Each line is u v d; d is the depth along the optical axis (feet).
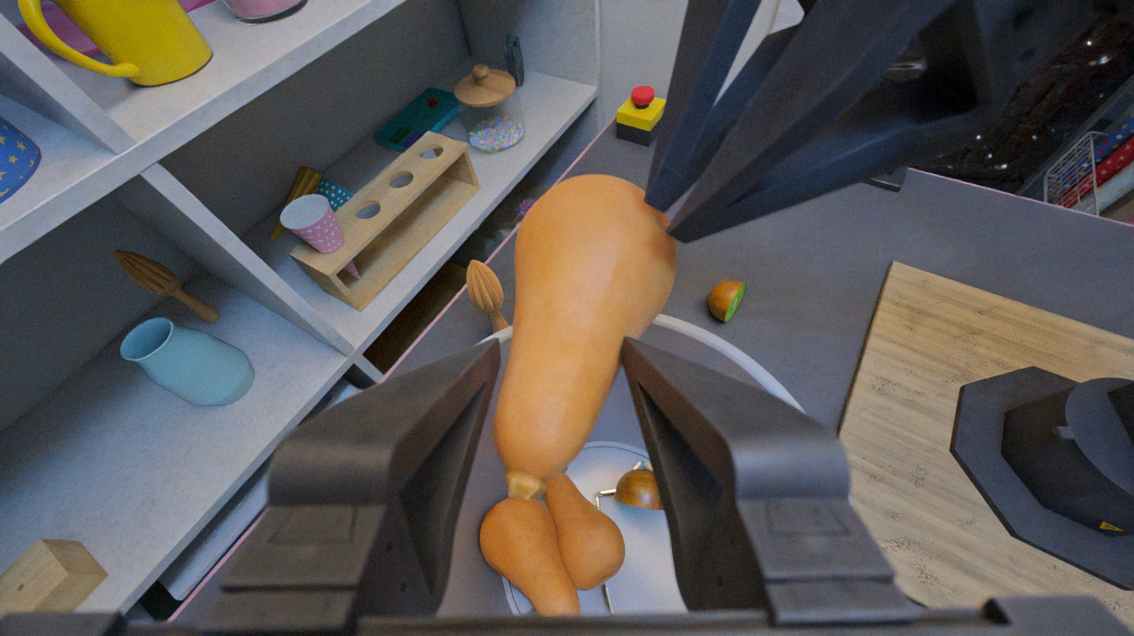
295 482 0.225
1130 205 3.765
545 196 0.525
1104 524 1.276
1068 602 0.195
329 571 0.200
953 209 2.129
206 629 0.183
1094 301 1.803
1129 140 3.684
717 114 0.449
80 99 1.021
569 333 0.446
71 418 2.030
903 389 1.630
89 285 2.095
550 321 0.452
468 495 1.213
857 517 0.224
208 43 1.428
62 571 1.529
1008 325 1.732
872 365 1.690
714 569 0.266
